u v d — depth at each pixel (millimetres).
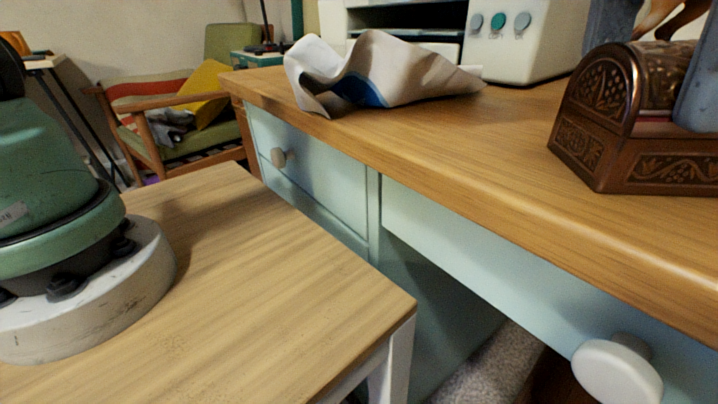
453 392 737
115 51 1546
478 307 658
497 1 302
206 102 1328
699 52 102
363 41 242
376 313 252
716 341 97
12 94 197
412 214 251
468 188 157
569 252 126
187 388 206
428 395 724
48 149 203
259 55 920
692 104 107
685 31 453
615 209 128
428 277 433
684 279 98
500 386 744
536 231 135
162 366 220
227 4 1747
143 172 1765
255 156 1226
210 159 1346
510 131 215
